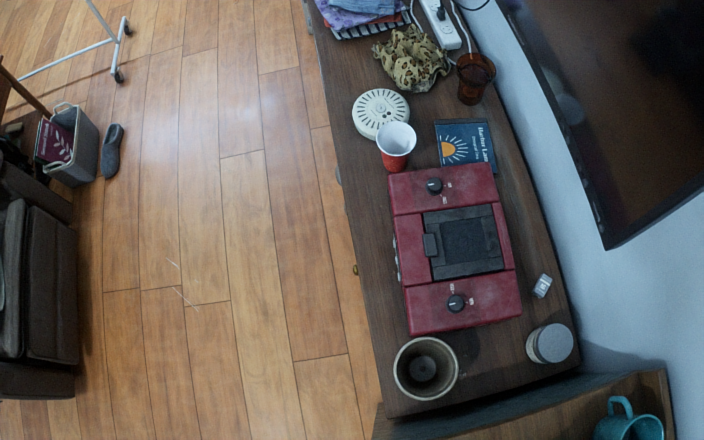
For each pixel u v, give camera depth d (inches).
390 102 37.97
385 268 34.07
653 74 12.61
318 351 55.11
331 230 61.40
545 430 19.95
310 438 50.58
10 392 37.33
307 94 70.67
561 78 20.03
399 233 30.77
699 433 14.96
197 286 59.86
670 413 17.02
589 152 18.92
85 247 63.84
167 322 58.09
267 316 57.46
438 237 30.27
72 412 53.06
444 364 29.04
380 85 40.72
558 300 31.58
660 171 13.47
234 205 64.20
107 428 52.03
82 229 65.18
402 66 38.95
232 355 55.69
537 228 34.05
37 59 84.93
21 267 46.37
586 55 17.03
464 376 30.22
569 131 20.61
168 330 57.62
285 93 71.18
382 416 37.07
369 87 40.73
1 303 40.84
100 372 55.56
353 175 37.36
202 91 73.30
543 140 33.21
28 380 41.34
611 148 16.83
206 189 65.68
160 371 55.31
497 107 38.77
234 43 77.07
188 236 62.95
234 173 66.27
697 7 9.18
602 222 18.80
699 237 15.91
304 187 64.28
